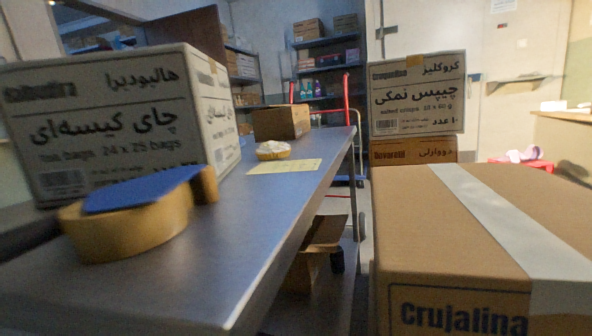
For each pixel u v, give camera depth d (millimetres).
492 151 2580
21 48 1786
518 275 179
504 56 2350
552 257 192
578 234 218
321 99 4448
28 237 229
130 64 392
